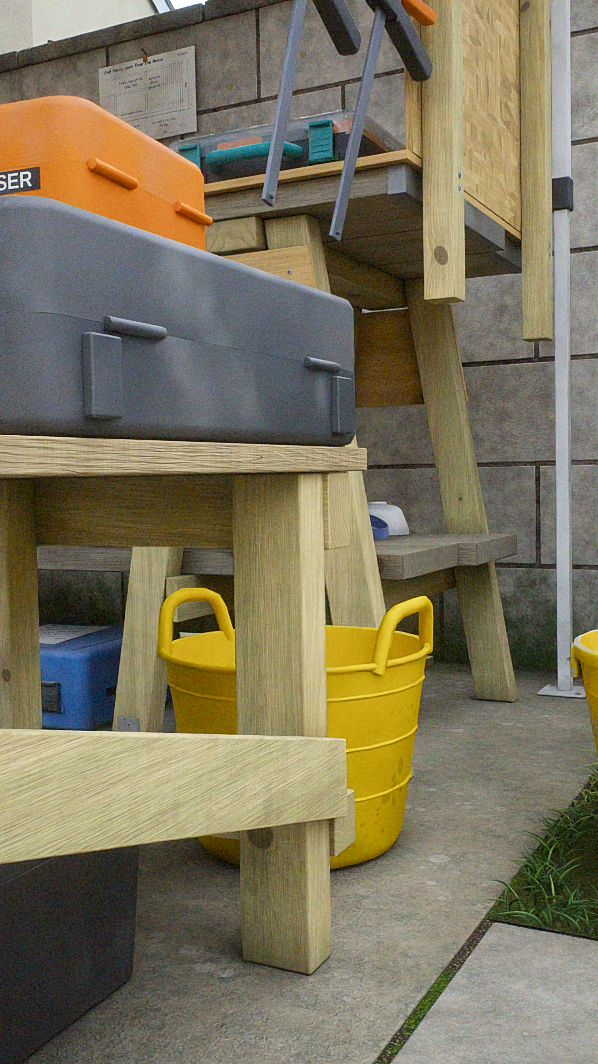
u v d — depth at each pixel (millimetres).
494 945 962
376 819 1154
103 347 622
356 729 1115
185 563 1670
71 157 747
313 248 1492
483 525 1984
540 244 1852
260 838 924
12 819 548
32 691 1075
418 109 1404
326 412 914
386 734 1141
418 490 2410
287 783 826
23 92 2879
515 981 894
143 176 826
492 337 2312
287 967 918
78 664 1781
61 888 809
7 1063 764
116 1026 833
